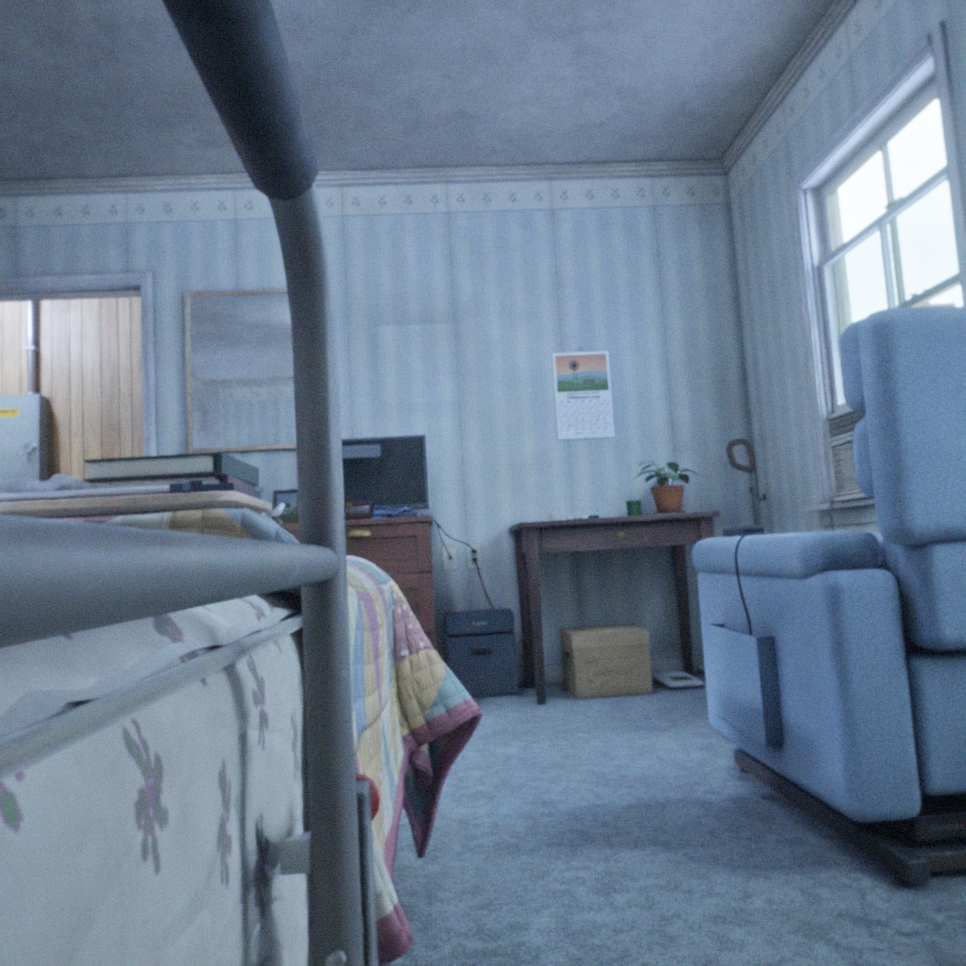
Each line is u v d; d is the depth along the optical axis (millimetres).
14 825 199
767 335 3638
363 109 3352
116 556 130
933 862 1406
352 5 2722
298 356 431
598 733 2667
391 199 3900
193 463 1626
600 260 3929
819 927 1260
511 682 3463
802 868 1488
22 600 100
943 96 2320
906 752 1407
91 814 237
